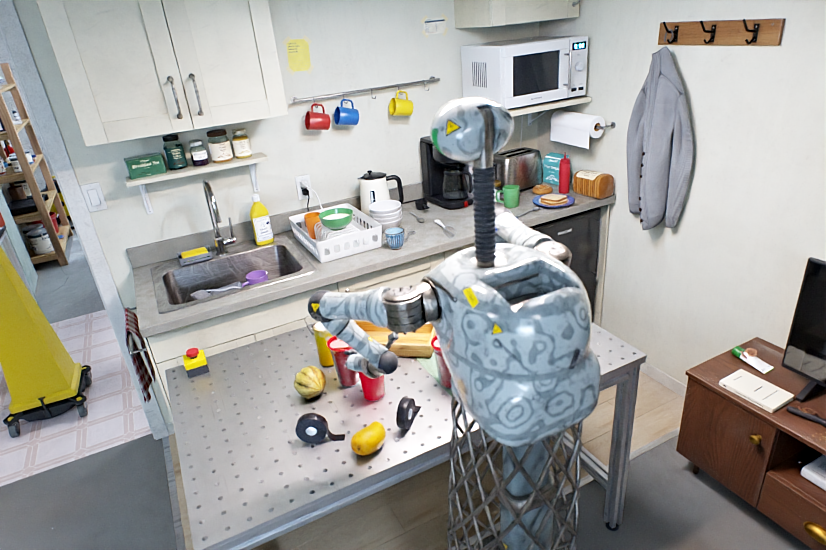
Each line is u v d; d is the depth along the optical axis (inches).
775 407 72.18
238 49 78.66
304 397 64.34
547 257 42.67
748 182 83.01
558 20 108.66
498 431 39.93
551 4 99.06
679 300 100.58
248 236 100.77
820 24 69.20
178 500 93.01
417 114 108.47
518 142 122.08
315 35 94.45
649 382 110.49
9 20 75.18
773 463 74.67
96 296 170.31
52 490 97.57
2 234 127.69
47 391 113.48
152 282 87.64
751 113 79.84
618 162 104.70
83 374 124.23
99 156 86.17
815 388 73.99
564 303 37.49
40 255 194.01
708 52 83.13
